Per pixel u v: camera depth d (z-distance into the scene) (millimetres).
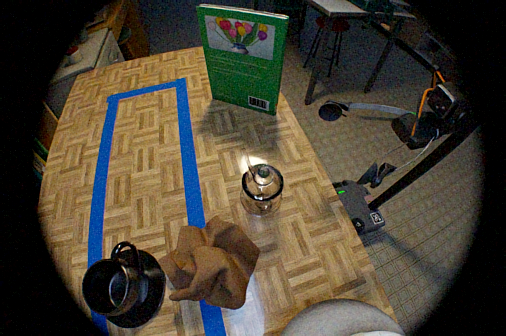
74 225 377
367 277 348
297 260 364
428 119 312
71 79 723
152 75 650
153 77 644
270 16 350
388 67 2112
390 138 1532
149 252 361
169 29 2444
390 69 2092
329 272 354
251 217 405
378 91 1852
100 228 378
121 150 482
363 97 1787
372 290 336
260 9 2855
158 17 2693
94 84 629
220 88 545
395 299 942
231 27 393
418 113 291
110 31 945
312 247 377
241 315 314
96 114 550
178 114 552
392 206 1226
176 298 281
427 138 308
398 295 952
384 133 1558
